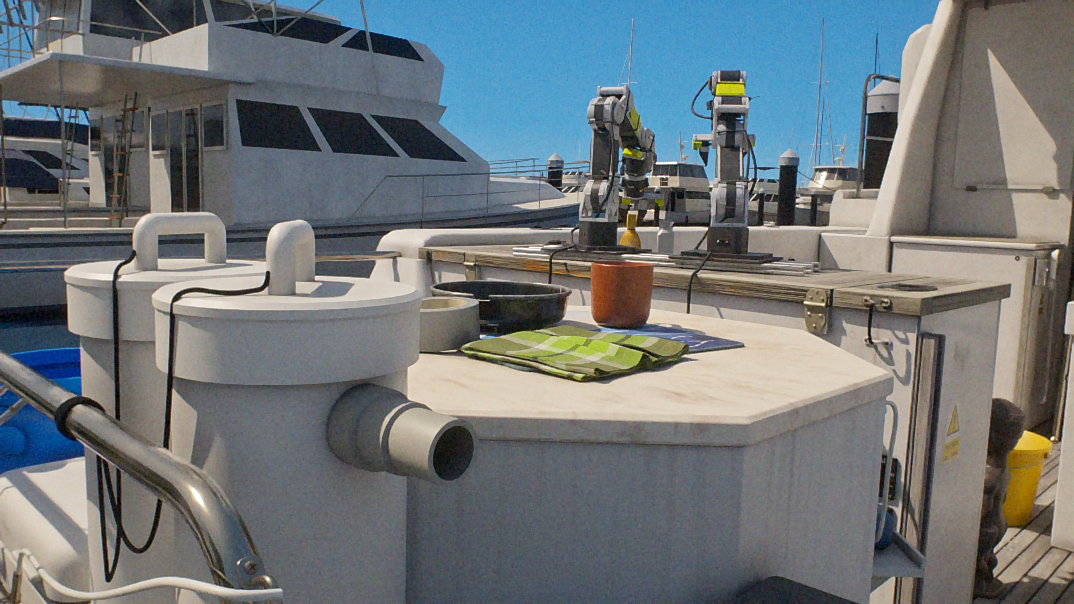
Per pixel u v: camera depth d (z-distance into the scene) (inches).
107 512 27.33
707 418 28.38
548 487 28.78
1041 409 150.25
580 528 28.95
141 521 27.03
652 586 29.20
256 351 20.39
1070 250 152.40
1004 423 79.81
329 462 21.58
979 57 158.63
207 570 21.73
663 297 69.20
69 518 46.08
